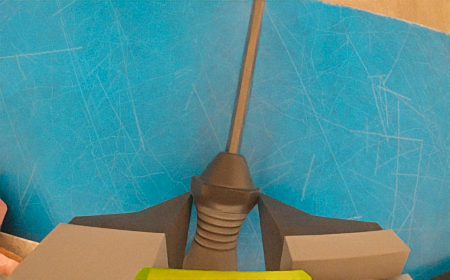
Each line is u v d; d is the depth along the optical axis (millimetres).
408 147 138
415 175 137
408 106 138
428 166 137
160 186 140
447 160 137
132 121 142
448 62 139
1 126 143
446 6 1136
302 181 139
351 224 79
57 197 141
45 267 53
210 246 111
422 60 139
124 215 88
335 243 66
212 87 141
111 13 144
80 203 141
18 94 144
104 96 142
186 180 140
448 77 138
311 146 139
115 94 142
